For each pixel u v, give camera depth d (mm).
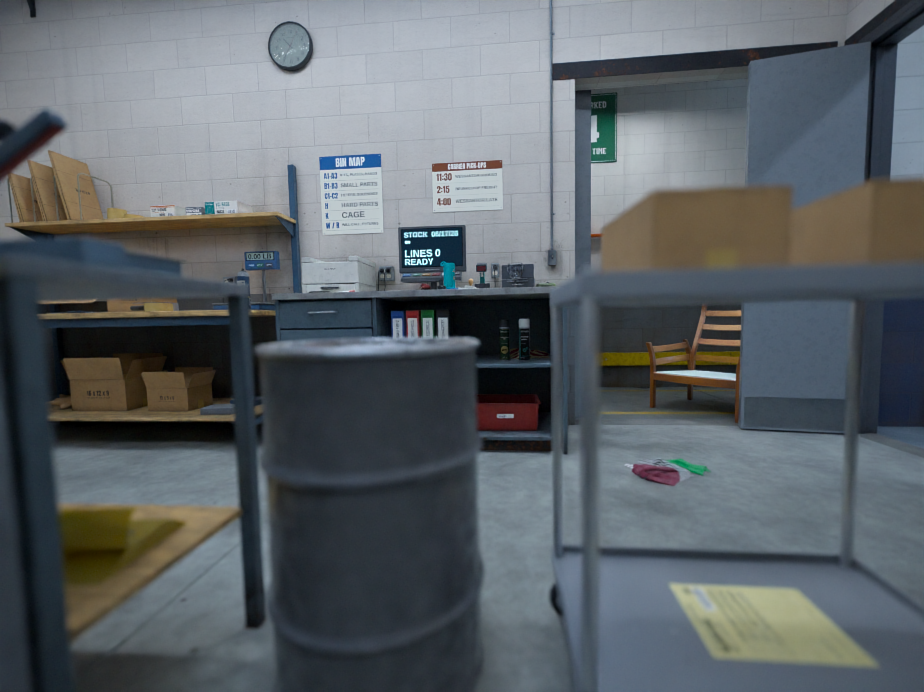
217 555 1432
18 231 3090
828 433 2723
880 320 2654
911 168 2738
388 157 3041
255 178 3142
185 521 1002
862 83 2529
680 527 1559
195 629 1089
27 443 569
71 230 3188
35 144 771
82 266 643
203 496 1921
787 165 2656
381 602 748
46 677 590
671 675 746
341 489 723
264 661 982
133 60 3163
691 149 4384
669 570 1049
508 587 1231
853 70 2536
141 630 1090
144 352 3324
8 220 3350
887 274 600
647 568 1059
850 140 2564
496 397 2834
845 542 1048
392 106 3013
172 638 1060
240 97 3109
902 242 666
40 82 3243
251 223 3061
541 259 2993
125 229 3184
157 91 3164
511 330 3024
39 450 583
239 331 1034
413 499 757
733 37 2779
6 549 540
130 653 1015
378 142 3040
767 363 2763
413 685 777
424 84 2981
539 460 2311
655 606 921
